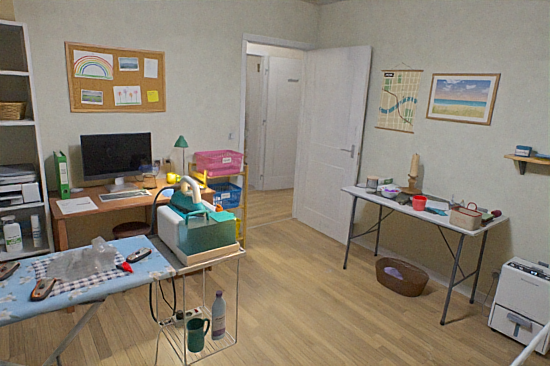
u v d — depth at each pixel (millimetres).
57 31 2486
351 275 3139
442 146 2938
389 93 3284
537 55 2349
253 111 5542
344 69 3491
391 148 3339
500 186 2617
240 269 3140
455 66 2780
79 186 2811
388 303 2747
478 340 2381
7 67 2366
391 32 3198
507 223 2607
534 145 2418
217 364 2056
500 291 2392
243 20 3348
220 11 3187
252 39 3442
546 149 2366
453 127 2847
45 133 2585
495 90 2554
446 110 2857
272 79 5107
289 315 2539
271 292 2813
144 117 2997
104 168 2735
